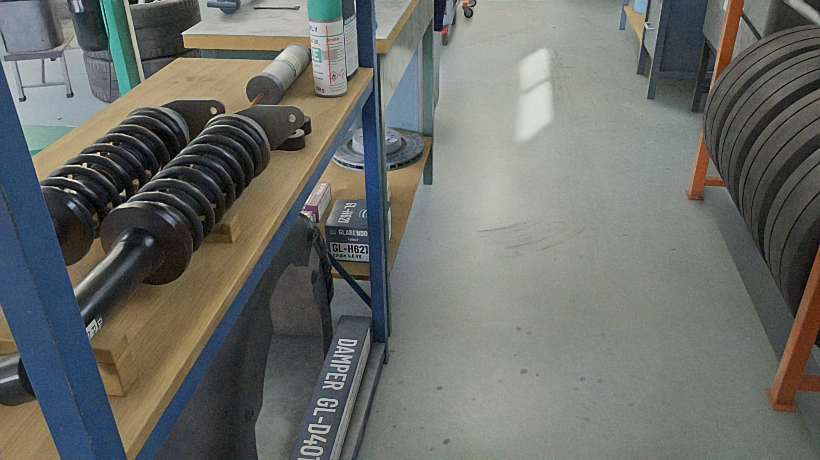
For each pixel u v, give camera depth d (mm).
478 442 1733
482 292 2281
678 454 1689
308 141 1201
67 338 515
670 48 3689
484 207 2779
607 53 4559
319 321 1949
